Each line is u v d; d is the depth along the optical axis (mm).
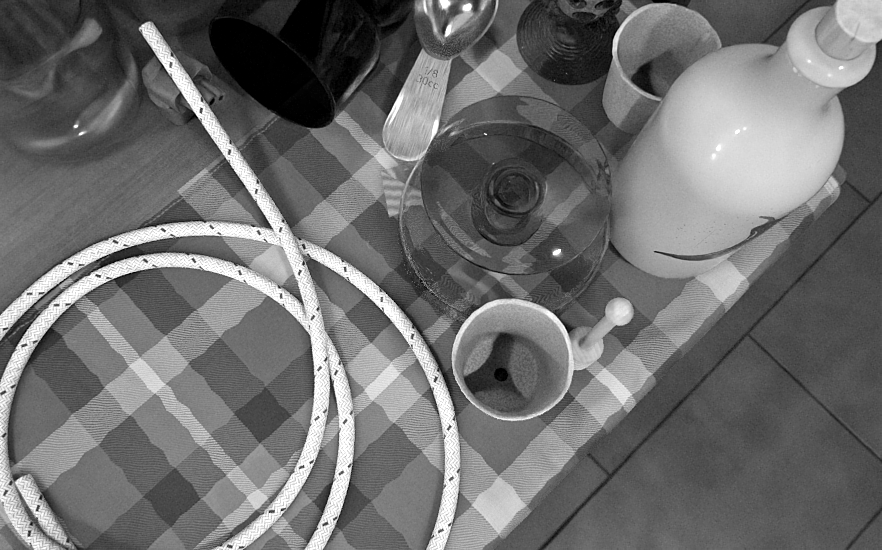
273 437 448
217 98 462
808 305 1245
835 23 285
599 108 503
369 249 476
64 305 456
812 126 337
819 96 312
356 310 467
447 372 460
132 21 509
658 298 473
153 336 460
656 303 472
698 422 1196
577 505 1162
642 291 474
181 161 487
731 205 361
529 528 1152
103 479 440
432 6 508
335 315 466
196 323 462
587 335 417
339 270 465
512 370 458
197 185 483
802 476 1181
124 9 511
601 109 503
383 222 480
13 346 456
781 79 317
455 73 506
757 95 333
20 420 446
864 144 1314
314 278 471
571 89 505
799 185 352
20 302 455
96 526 434
